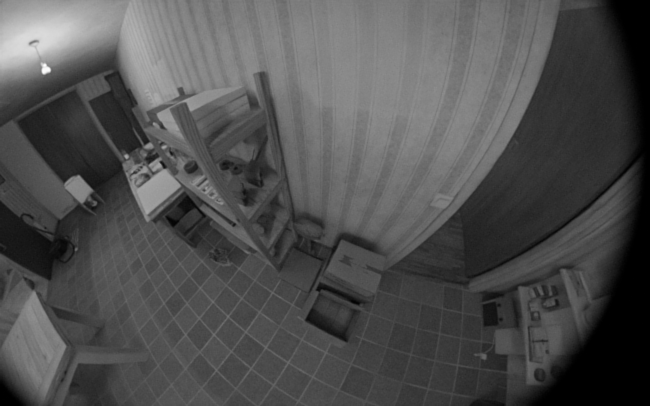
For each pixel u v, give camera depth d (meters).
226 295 1.045
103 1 0.591
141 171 1.558
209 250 1.433
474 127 0.291
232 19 0.525
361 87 0.448
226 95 0.528
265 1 0.424
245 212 0.709
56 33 0.509
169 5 0.626
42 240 1.028
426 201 0.513
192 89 0.978
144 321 0.765
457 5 0.178
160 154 0.928
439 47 0.260
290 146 0.783
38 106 1.325
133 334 0.638
